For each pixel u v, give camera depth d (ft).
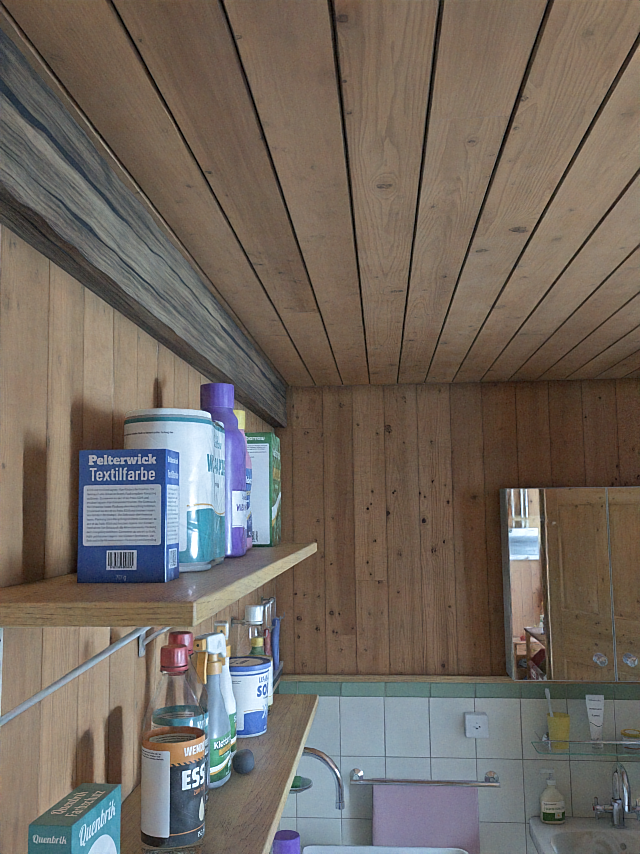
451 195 3.762
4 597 2.318
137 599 2.206
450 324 6.376
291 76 2.720
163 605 2.145
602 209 3.968
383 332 6.620
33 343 2.922
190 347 4.787
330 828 8.946
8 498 2.702
